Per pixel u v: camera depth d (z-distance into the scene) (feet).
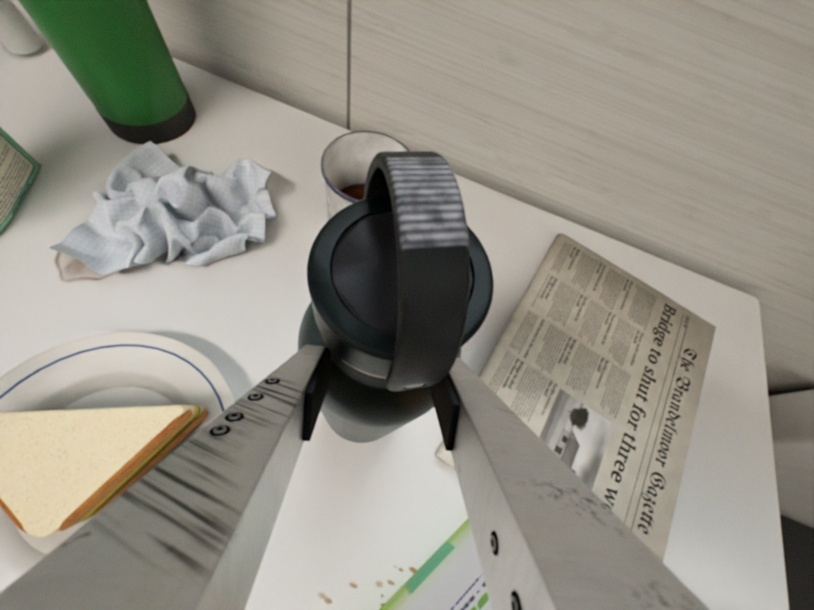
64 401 0.879
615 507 0.957
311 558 0.845
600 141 1.153
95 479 0.704
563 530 0.175
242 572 0.173
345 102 1.387
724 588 0.954
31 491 0.684
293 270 1.147
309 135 1.398
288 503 0.884
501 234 1.338
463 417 0.292
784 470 1.961
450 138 1.349
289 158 1.335
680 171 1.140
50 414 0.726
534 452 0.238
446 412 0.327
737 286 1.441
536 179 1.362
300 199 1.266
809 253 1.214
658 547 0.934
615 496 0.968
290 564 0.835
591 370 1.111
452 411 0.307
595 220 1.423
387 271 0.302
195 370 0.923
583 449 1.006
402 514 0.911
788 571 3.034
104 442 0.725
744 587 0.962
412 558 0.876
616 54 0.945
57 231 1.082
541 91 1.091
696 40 0.865
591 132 1.139
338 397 0.418
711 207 1.203
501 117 1.206
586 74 1.009
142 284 1.055
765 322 1.549
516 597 0.169
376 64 1.211
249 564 0.183
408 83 1.226
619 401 1.084
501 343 1.106
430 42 1.089
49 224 1.088
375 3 1.055
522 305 1.175
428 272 0.211
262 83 1.458
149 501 0.165
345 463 0.940
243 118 1.382
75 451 0.713
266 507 0.206
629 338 1.182
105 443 0.725
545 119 1.158
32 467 0.695
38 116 1.243
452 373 0.359
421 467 0.964
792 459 1.814
